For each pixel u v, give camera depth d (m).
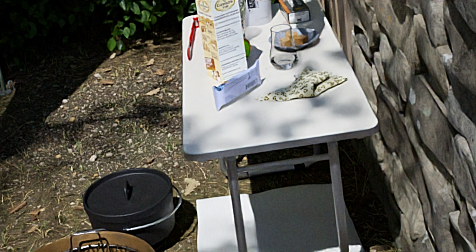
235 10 1.823
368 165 2.388
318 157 1.680
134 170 2.333
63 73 3.601
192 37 2.150
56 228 2.428
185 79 1.926
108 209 2.174
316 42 2.030
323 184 2.367
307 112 1.681
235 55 1.863
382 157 2.218
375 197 2.357
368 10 2.057
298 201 2.330
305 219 2.260
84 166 2.782
